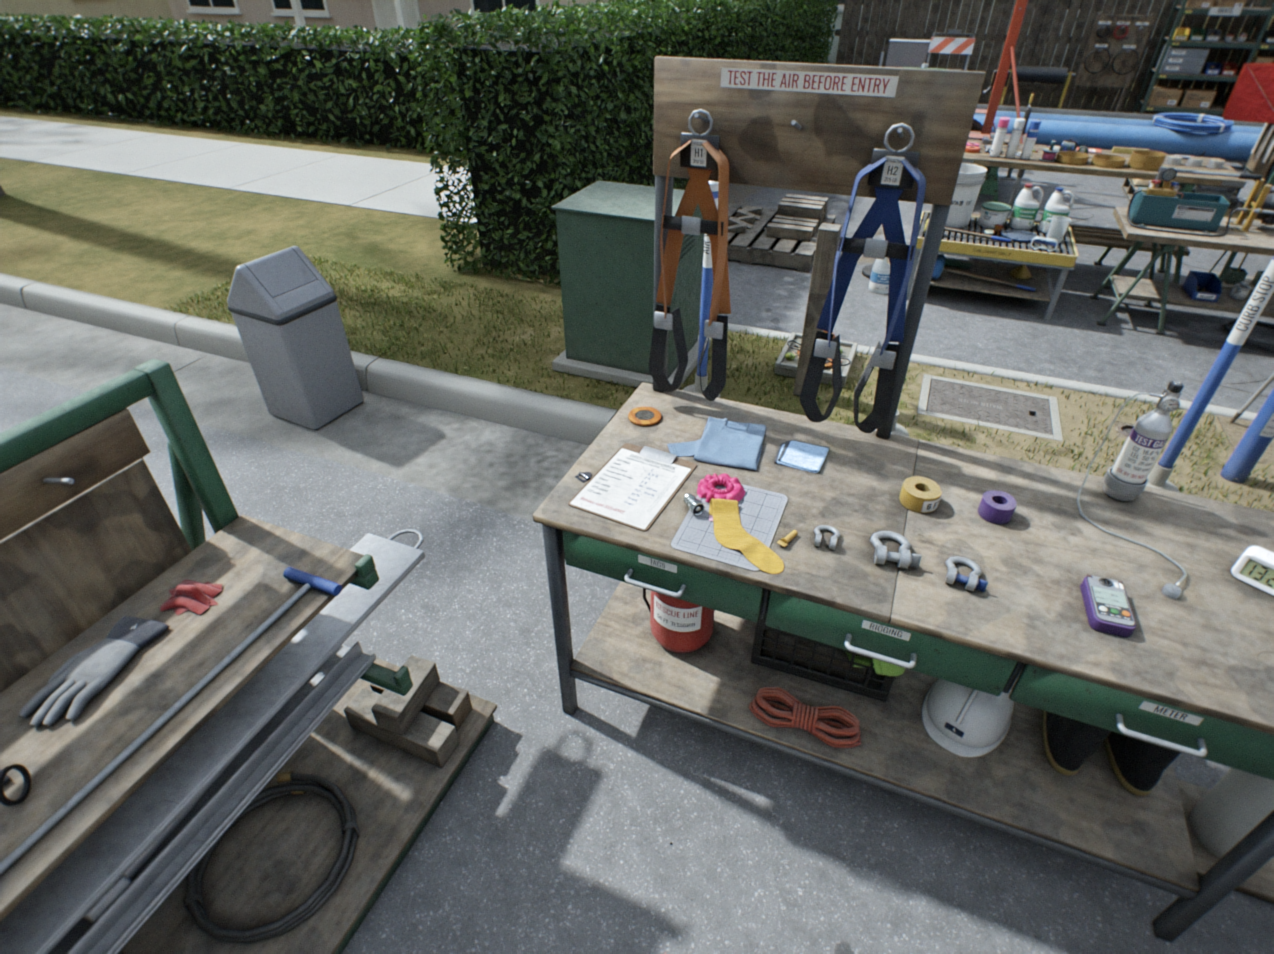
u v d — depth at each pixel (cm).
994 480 184.1
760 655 208.4
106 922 132.6
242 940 161.7
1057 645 140.0
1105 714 140.0
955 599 150.0
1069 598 150.3
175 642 138.5
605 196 343.8
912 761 185.2
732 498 175.1
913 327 179.0
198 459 156.3
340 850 181.1
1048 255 444.6
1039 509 174.4
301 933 165.7
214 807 151.0
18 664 137.2
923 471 187.4
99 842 130.8
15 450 123.0
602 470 187.1
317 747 204.7
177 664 134.2
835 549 162.7
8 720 124.4
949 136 151.7
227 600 147.5
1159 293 453.6
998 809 174.7
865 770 183.2
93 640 138.9
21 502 125.7
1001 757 186.1
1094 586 148.5
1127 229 428.8
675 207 328.6
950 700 188.2
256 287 317.2
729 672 208.2
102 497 144.9
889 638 151.2
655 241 193.4
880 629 150.7
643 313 344.7
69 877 125.8
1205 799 189.3
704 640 211.9
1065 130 835.8
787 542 162.6
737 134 168.4
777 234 561.4
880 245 161.4
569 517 172.1
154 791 138.8
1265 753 130.6
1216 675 134.1
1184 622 144.8
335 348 353.9
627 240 326.1
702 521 170.4
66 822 109.7
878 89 151.9
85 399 132.7
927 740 190.1
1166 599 150.0
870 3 1077.7
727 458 190.4
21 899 101.9
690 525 169.2
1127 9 969.6
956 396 358.8
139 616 144.0
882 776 181.8
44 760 118.2
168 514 159.7
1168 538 165.7
